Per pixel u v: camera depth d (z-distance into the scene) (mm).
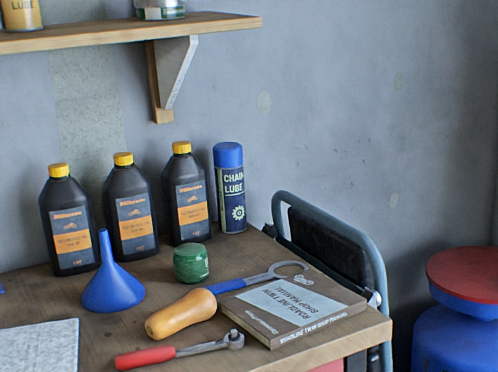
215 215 1556
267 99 1513
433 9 1657
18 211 1324
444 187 1904
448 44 1722
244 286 1237
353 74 1607
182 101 1413
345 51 1572
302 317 1082
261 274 1272
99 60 1296
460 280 1658
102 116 1339
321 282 1193
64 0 1226
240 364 1004
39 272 1339
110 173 1304
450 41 1721
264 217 1628
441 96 1774
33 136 1286
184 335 1088
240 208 1456
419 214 1893
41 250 1376
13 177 1295
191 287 1246
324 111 1604
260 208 1612
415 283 1990
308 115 1585
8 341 1089
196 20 1136
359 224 1792
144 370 1001
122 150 1386
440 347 1711
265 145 1555
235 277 1276
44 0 1210
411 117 1748
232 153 1397
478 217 2025
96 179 1380
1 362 1033
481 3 1727
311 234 1405
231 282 1238
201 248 1252
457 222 1986
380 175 1767
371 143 1712
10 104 1245
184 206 1381
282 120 1554
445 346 1708
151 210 1347
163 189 1380
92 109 1324
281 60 1496
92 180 1376
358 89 1630
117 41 1041
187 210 1388
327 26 1524
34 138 1289
